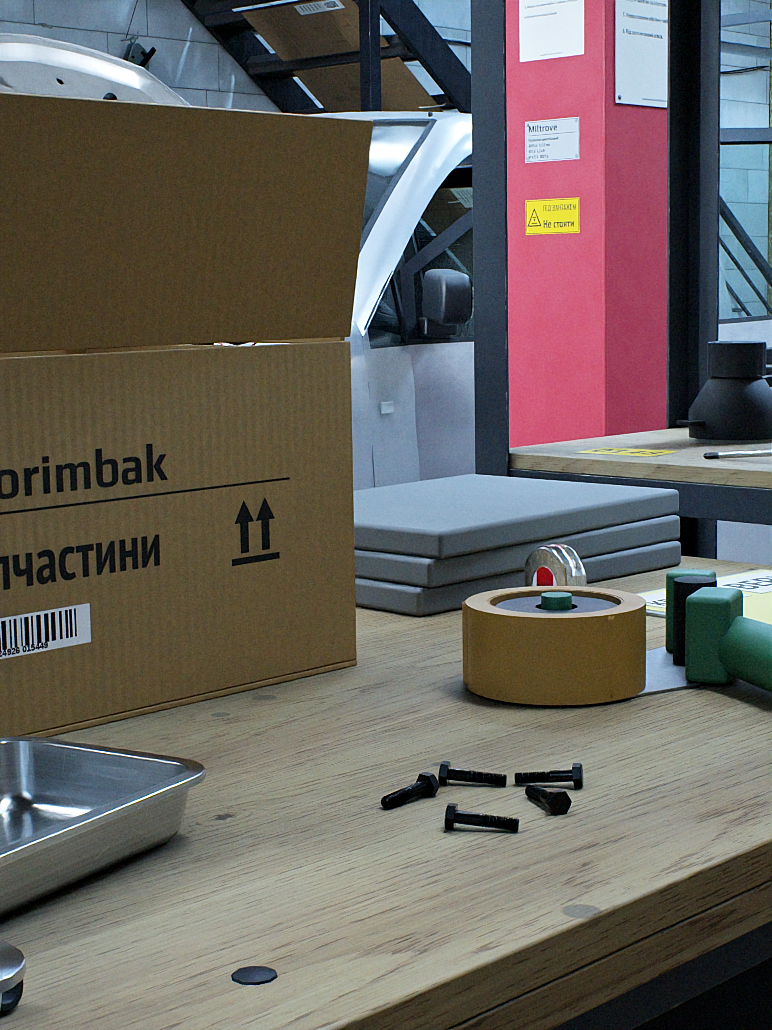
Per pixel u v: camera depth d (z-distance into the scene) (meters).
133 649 0.959
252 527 1.014
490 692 0.984
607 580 1.375
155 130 0.918
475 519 1.286
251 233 0.982
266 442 1.017
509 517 1.293
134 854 0.721
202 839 0.750
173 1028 0.559
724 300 5.497
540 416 2.934
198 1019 0.566
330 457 1.055
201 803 0.802
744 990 0.925
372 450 4.001
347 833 0.755
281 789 0.822
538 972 0.631
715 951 0.773
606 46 2.768
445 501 1.393
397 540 1.255
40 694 0.918
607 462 1.595
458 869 0.706
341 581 1.069
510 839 0.743
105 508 0.939
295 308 1.021
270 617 1.030
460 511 1.332
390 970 0.604
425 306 4.050
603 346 2.828
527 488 1.471
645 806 0.786
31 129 0.865
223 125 0.949
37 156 0.871
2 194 0.862
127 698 0.959
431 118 4.563
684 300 1.915
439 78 7.318
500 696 0.979
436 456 4.154
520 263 2.929
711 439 1.727
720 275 5.520
